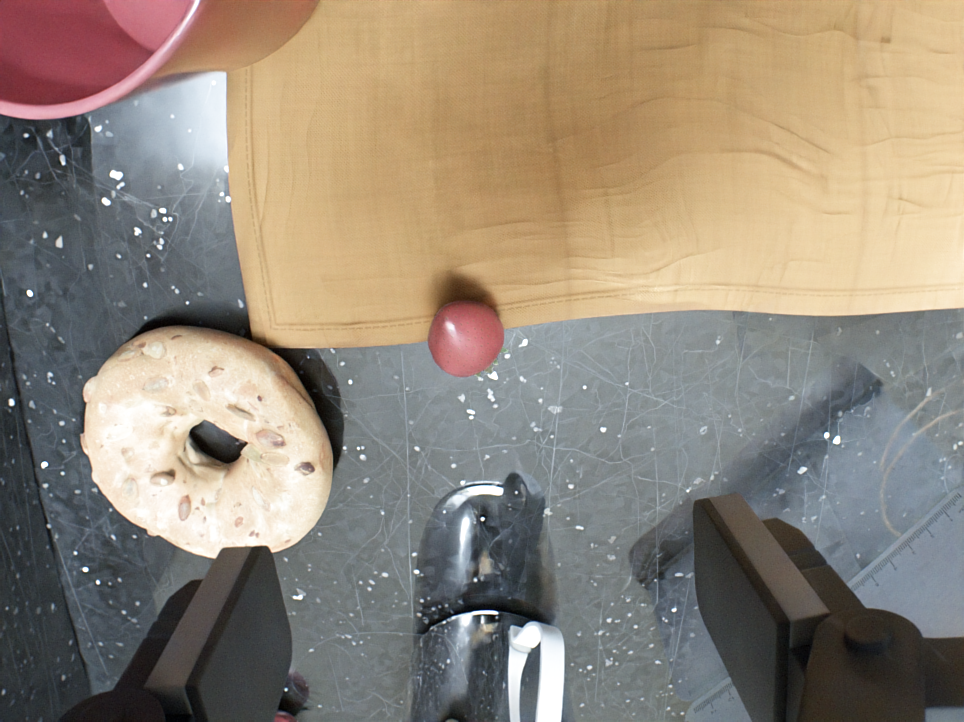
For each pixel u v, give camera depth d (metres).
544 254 0.254
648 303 0.261
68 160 0.234
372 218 0.247
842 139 0.251
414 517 0.279
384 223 0.247
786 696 0.084
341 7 0.228
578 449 0.276
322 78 0.234
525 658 0.266
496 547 0.285
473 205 0.248
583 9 0.234
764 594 0.089
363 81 0.235
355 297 0.253
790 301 0.265
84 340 0.252
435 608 0.292
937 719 0.069
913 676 0.068
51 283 0.245
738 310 0.264
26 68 0.159
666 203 0.252
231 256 0.247
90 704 0.070
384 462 0.272
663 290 0.260
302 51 0.231
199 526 0.244
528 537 0.285
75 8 0.200
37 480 0.266
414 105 0.238
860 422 0.282
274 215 0.244
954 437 0.289
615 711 0.316
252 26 0.174
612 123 0.244
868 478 0.290
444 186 0.246
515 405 0.269
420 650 0.280
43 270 0.244
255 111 0.235
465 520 0.281
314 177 0.242
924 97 0.249
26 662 0.248
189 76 0.168
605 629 0.301
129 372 0.229
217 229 0.245
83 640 0.288
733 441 0.280
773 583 0.091
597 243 0.254
